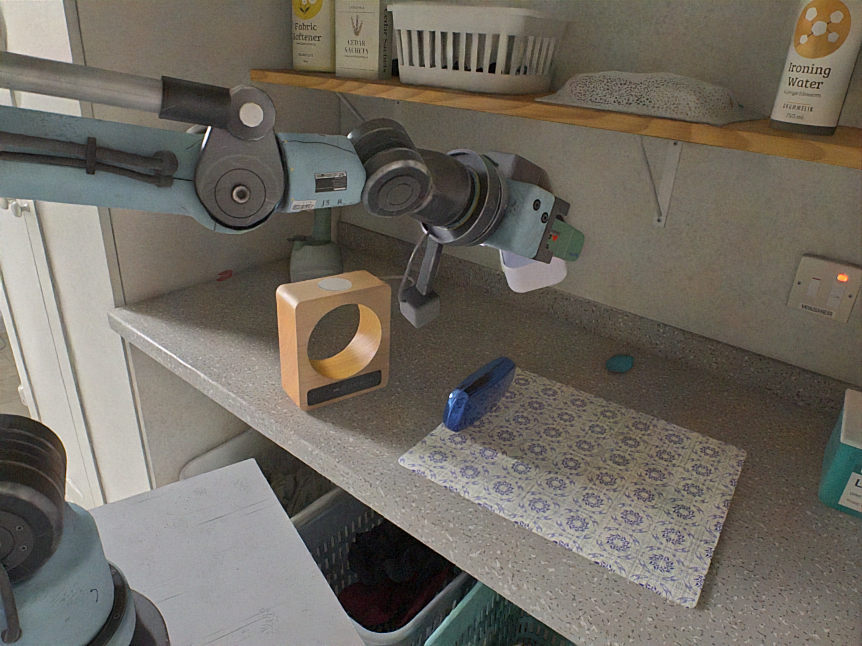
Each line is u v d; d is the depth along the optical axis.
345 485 0.772
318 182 0.345
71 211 1.171
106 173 0.293
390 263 1.447
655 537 0.675
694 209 0.984
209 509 0.642
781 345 0.959
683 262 1.022
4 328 2.875
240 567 0.575
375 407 0.889
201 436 1.386
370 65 1.054
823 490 0.735
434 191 0.387
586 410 0.905
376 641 0.982
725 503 0.731
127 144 0.296
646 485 0.756
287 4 1.231
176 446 1.339
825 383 0.916
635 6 0.946
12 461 0.337
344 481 0.770
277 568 0.576
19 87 0.239
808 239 0.889
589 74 0.833
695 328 1.042
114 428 1.402
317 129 1.396
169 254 1.203
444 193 0.392
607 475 0.770
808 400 0.940
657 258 1.049
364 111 1.386
